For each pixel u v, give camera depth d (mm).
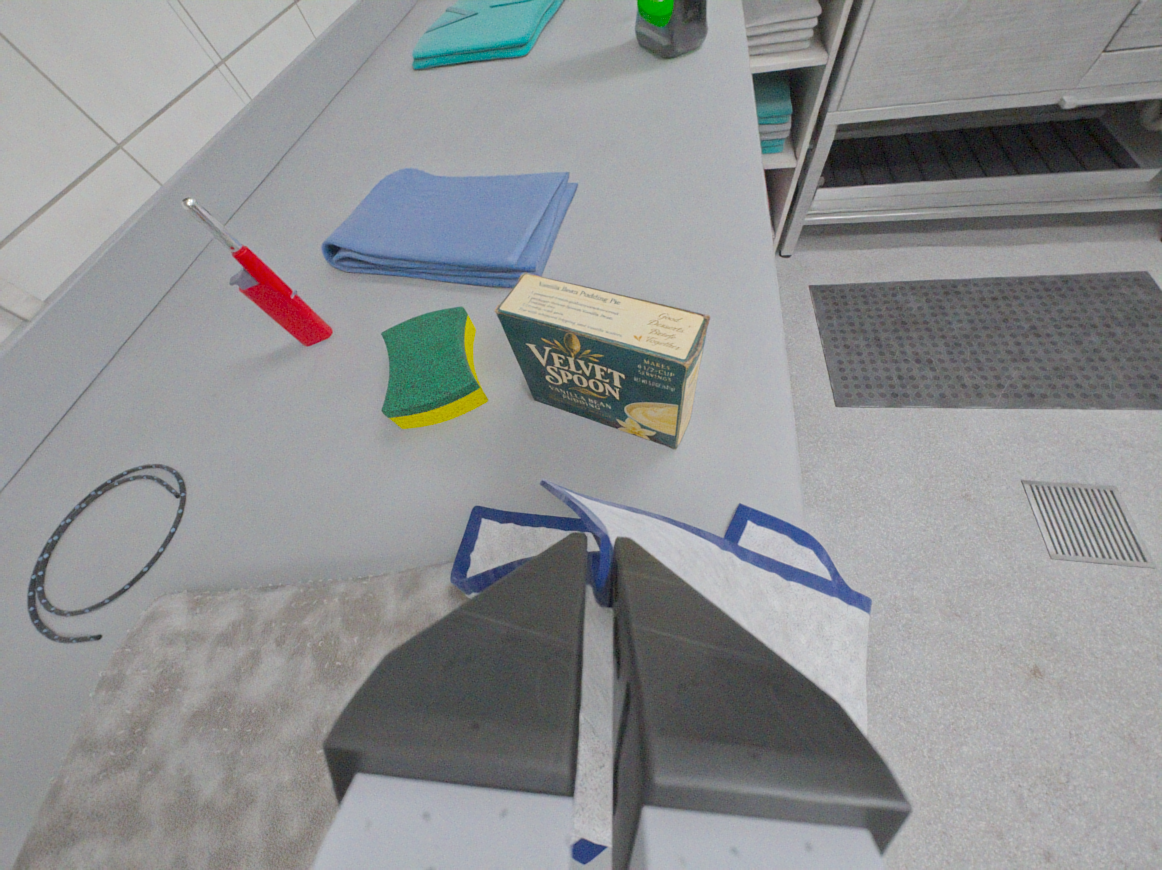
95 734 199
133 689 209
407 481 276
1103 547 918
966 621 899
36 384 355
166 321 421
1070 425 1061
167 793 189
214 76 499
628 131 448
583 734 185
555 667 51
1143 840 704
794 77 1309
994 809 754
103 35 399
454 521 256
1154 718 775
